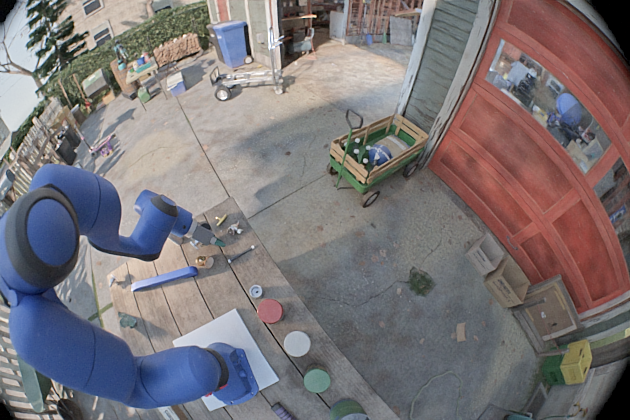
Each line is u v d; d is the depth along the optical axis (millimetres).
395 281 1463
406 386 1051
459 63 1057
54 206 113
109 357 152
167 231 481
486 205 1594
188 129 2452
